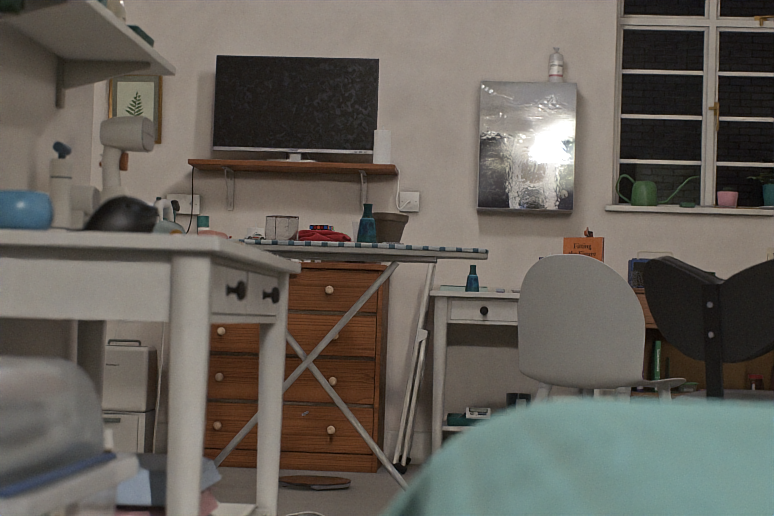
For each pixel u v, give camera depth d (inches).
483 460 34.40
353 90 245.67
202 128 253.59
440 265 249.95
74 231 93.37
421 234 250.39
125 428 240.18
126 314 85.95
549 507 22.57
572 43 250.24
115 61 116.95
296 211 251.92
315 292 233.36
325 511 183.67
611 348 168.42
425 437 248.21
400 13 252.33
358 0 252.89
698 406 42.13
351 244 167.39
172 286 85.21
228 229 252.52
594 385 170.69
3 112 104.19
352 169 243.46
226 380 233.62
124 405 240.35
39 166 113.10
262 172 252.59
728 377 245.12
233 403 233.39
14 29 106.06
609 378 168.95
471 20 251.50
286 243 167.88
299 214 251.86
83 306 86.13
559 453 28.12
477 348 248.93
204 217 248.84
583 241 235.27
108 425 240.37
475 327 249.11
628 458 23.82
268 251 171.23
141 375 240.40
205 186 253.10
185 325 85.06
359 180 251.48
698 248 247.36
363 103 245.46
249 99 246.71
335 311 233.84
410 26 252.12
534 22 250.81
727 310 122.04
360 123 245.35
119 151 120.28
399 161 251.19
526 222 249.37
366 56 252.36
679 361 245.74
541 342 173.78
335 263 232.71
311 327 233.15
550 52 250.41
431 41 251.77
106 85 254.99
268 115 246.38
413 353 231.49
